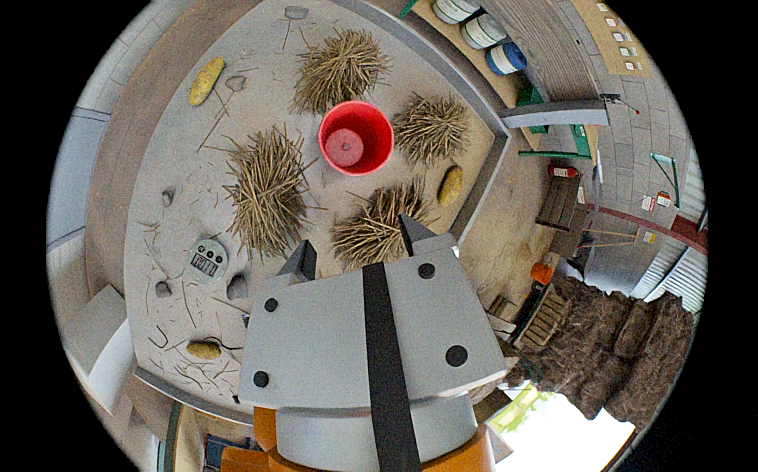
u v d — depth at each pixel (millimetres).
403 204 363
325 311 63
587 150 849
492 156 428
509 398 2231
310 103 272
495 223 1678
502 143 411
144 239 209
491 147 441
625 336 1237
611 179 1156
